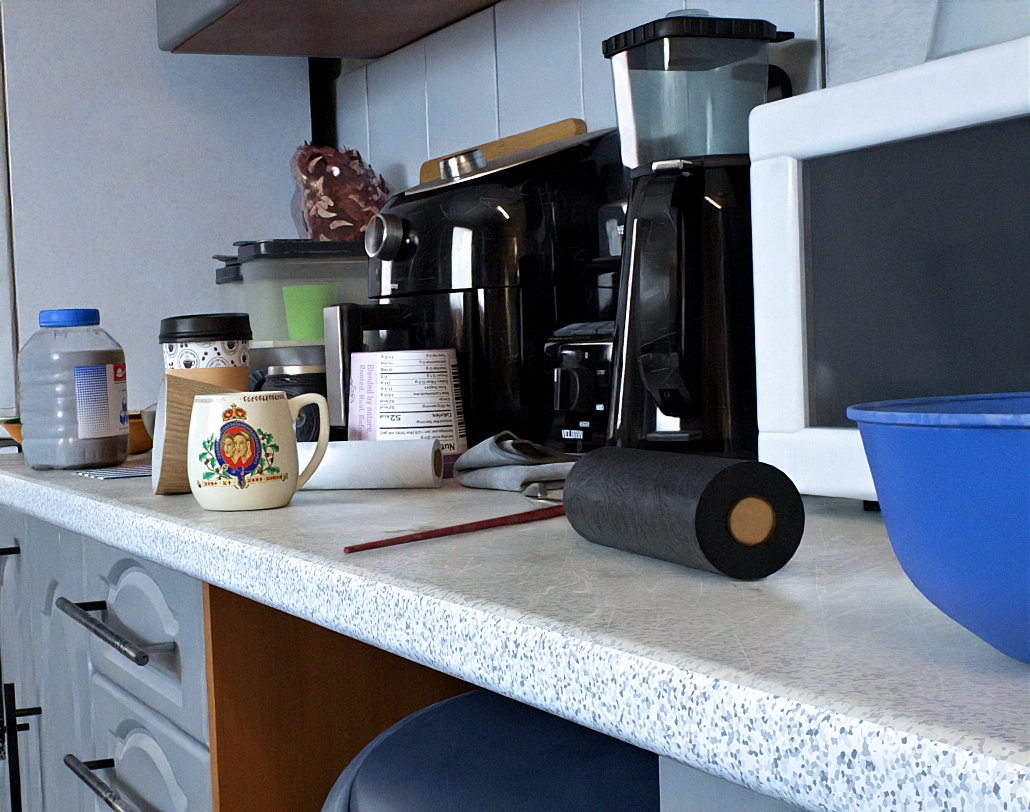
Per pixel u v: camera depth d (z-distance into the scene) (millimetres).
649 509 807
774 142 1029
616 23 1756
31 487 1682
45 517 1625
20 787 1884
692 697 576
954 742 463
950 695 511
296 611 957
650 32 1400
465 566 866
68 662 1742
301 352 1909
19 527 1953
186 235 2397
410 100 2257
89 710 1656
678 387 1134
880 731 488
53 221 2327
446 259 1555
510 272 1534
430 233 1569
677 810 657
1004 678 533
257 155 2431
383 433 1460
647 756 906
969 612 532
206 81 2400
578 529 909
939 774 463
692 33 1392
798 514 773
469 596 761
